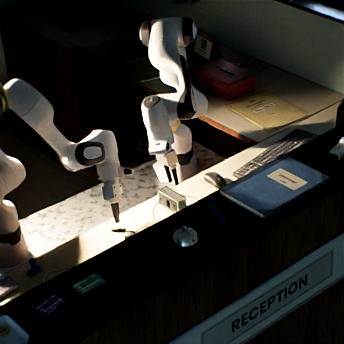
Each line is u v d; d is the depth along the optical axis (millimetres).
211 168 3681
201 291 2783
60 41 4841
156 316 2687
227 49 4626
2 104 3146
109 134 3327
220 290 2844
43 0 5346
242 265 2870
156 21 3555
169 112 3297
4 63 5519
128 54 4602
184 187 3575
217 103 4145
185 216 2848
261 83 4285
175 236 2699
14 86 3170
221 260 2790
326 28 4075
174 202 3394
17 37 5210
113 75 4247
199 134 5099
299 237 3018
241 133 3903
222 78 4170
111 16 5081
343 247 3213
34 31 4979
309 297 3191
